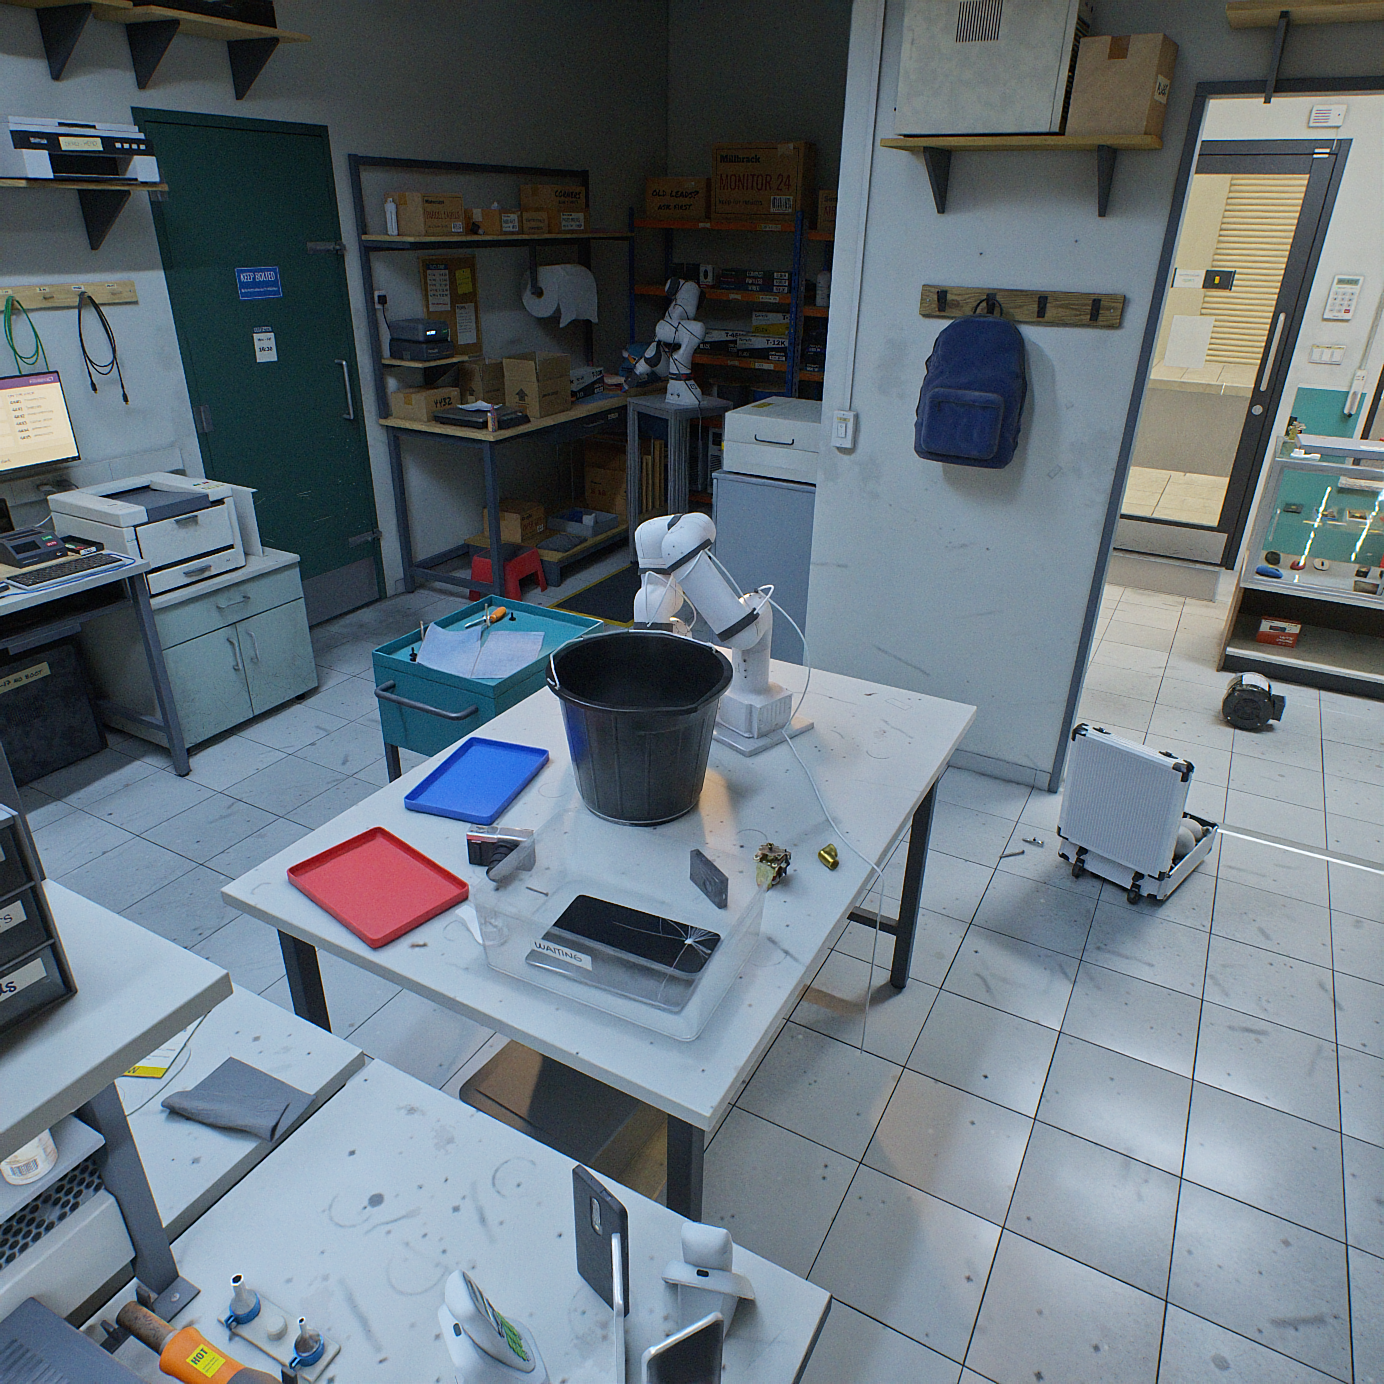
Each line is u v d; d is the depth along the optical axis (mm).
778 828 1785
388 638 4547
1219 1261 1905
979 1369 1719
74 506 3242
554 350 5740
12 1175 817
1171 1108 2229
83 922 762
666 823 1793
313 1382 953
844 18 5504
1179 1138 2157
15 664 3234
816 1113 2200
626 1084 1274
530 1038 1338
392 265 4553
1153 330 2757
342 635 4568
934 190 2811
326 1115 1232
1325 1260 1910
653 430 6094
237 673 3623
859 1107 2217
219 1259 1062
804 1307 1027
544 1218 1112
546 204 4997
